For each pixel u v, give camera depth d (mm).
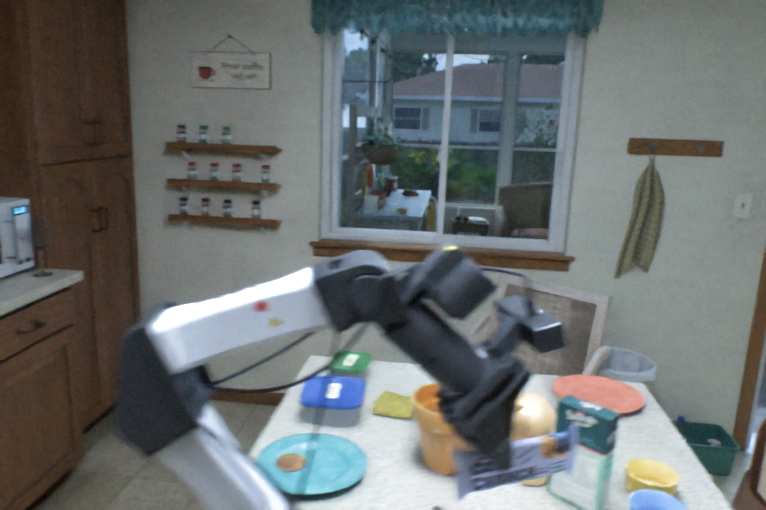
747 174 2737
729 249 2813
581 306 2491
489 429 652
